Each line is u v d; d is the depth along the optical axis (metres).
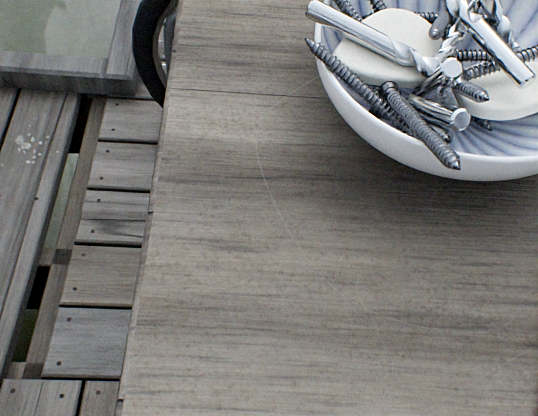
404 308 0.308
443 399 0.283
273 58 0.409
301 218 0.336
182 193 0.341
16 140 1.486
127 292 1.271
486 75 0.362
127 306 1.257
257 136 0.369
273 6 0.440
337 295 0.310
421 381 0.287
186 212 0.334
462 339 0.300
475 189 0.354
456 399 0.283
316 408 0.277
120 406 0.273
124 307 1.260
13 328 1.218
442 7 0.403
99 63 1.567
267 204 0.340
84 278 1.285
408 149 0.303
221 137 0.367
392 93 0.326
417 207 0.345
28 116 1.532
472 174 0.305
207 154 0.359
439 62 0.330
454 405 0.281
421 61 0.328
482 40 0.343
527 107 0.340
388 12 0.350
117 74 1.549
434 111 0.298
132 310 0.301
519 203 0.350
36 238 1.333
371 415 0.277
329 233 0.331
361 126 0.315
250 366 0.286
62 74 1.546
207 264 0.316
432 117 0.300
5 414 1.122
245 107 0.382
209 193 0.342
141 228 1.362
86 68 1.554
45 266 1.345
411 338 0.299
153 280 0.309
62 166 1.479
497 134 0.364
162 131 0.368
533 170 0.303
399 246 0.329
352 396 0.281
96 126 1.579
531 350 0.299
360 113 0.308
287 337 0.295
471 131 0.367
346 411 0.277
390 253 0.326
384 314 0.305
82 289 1.270
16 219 1.358
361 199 0.346
